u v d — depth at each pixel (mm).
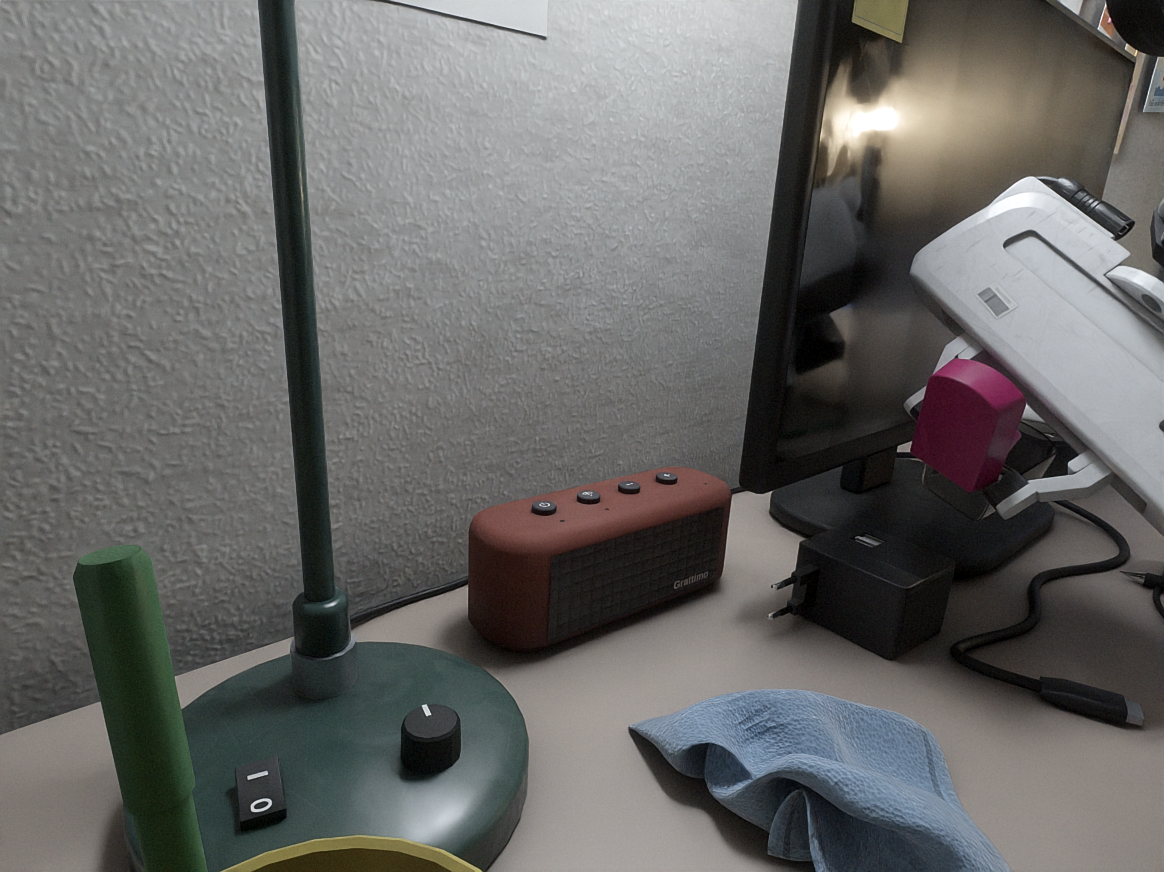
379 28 366
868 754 302
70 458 324
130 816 243
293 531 403
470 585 382
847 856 257
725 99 548
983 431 335
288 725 282
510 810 260
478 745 277
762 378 380
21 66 281
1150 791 304
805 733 290
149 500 350
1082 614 447
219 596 384
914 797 251
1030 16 463
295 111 256
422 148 398
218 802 245
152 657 109
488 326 456
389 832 236
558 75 444
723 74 540
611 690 351
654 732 303
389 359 416
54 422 316
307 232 267
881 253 410
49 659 338
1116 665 394
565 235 479
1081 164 593
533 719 328
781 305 365
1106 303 347
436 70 392
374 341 407
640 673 366
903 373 469
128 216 316
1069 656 401
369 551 439
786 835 261
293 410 277
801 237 356
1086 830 282
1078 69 536
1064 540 556
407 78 382
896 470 650
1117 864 268
